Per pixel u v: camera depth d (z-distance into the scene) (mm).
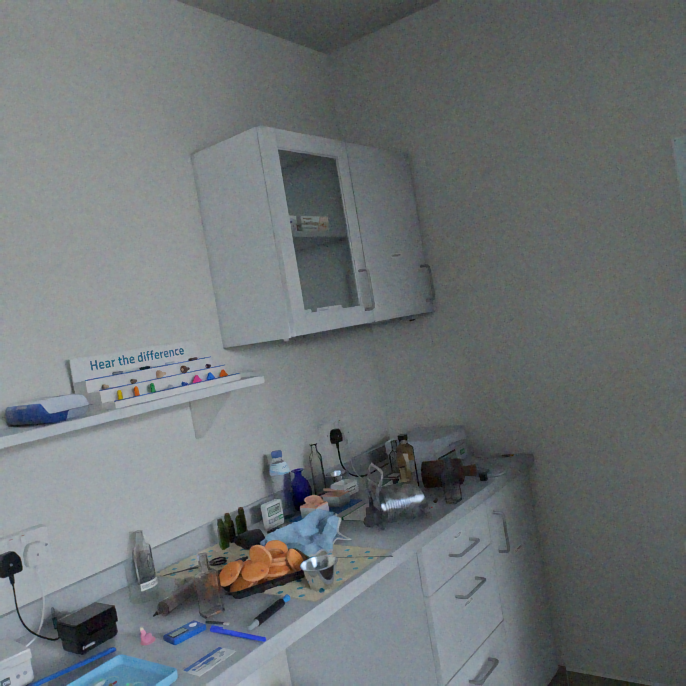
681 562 2101
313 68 2577
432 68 2395
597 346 2174
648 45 1972
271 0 2148
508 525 2183
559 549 2339
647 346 2082
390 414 2696
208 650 1249
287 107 2424
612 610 2253
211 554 1814
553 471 2317
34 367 1567
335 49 2623
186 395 1638
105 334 1727
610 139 2069
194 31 2096
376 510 1791
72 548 1591
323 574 1431
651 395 2093
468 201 2378
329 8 2269
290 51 2474
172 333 1900
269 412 2177
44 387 1581
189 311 1958
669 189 1989
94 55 1792
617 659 2263
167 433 1848
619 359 2138
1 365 1506
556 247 2213
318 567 1502
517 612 2166
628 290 2095
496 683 2000
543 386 2300
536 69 2177
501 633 2061
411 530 1744
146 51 1935
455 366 2493
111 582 1640
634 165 2038
